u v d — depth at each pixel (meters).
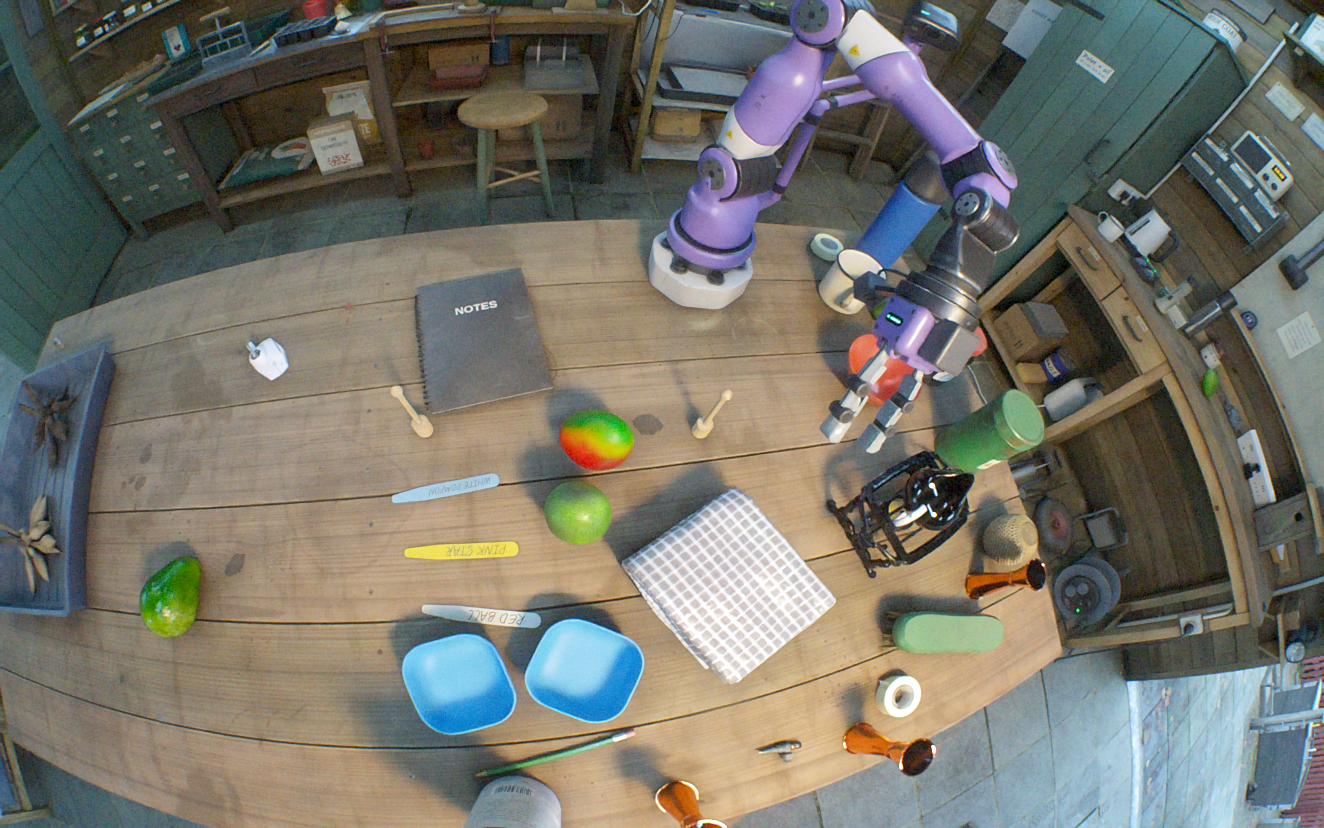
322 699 0.343
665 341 0.620
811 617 0.421
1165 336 0.933
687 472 0.542
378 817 0.294
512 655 0.415
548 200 1.692
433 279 0.600
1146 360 1.025
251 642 0.347
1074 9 0.812
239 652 0.336
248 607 0.363
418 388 0.525
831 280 0.678
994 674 0.481
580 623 0.424
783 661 0.459
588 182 1.935
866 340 0.619
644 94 1.626
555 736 0.384
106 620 0.279
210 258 1.408
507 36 1.398
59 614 0.217
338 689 0.354
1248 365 0.845
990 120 1.466
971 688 0.469
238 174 1.346
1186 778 0.982
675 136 2.007
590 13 1.133
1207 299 0.982
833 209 2.195
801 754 0.410
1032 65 1.138
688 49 1.761
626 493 0.517
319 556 0.413
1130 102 0.827
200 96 0.836
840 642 0.478
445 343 0.545
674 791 0.359
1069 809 0.964
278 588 0.384
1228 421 0.877
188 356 0.468
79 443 0.321
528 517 0.484
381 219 1.645
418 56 1.485
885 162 2.660
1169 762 1.050
